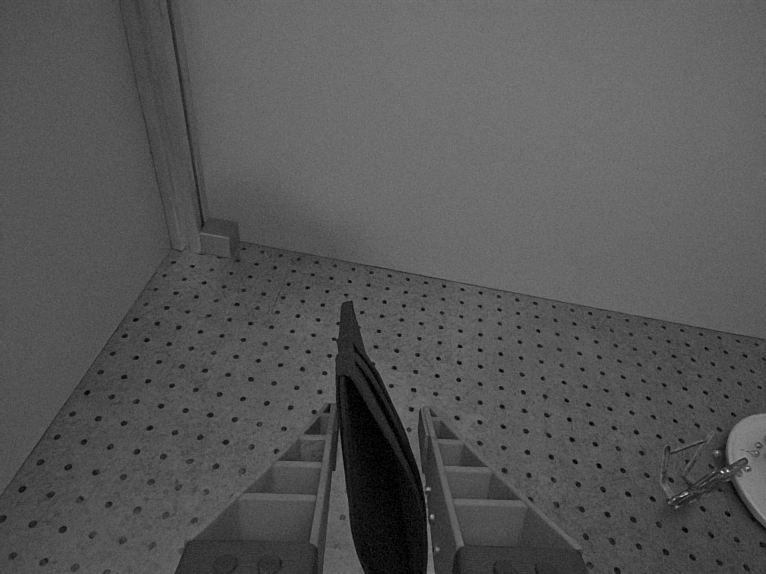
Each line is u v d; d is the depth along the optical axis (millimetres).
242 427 525
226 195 670
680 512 522
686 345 697
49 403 493
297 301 656
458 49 510
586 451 557
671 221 611
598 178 585
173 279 655
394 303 676
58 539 433
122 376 550
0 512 442
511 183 604
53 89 421
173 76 529
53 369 489
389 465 226
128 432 506
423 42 510
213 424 523
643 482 540
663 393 628
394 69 531
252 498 122
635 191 590
